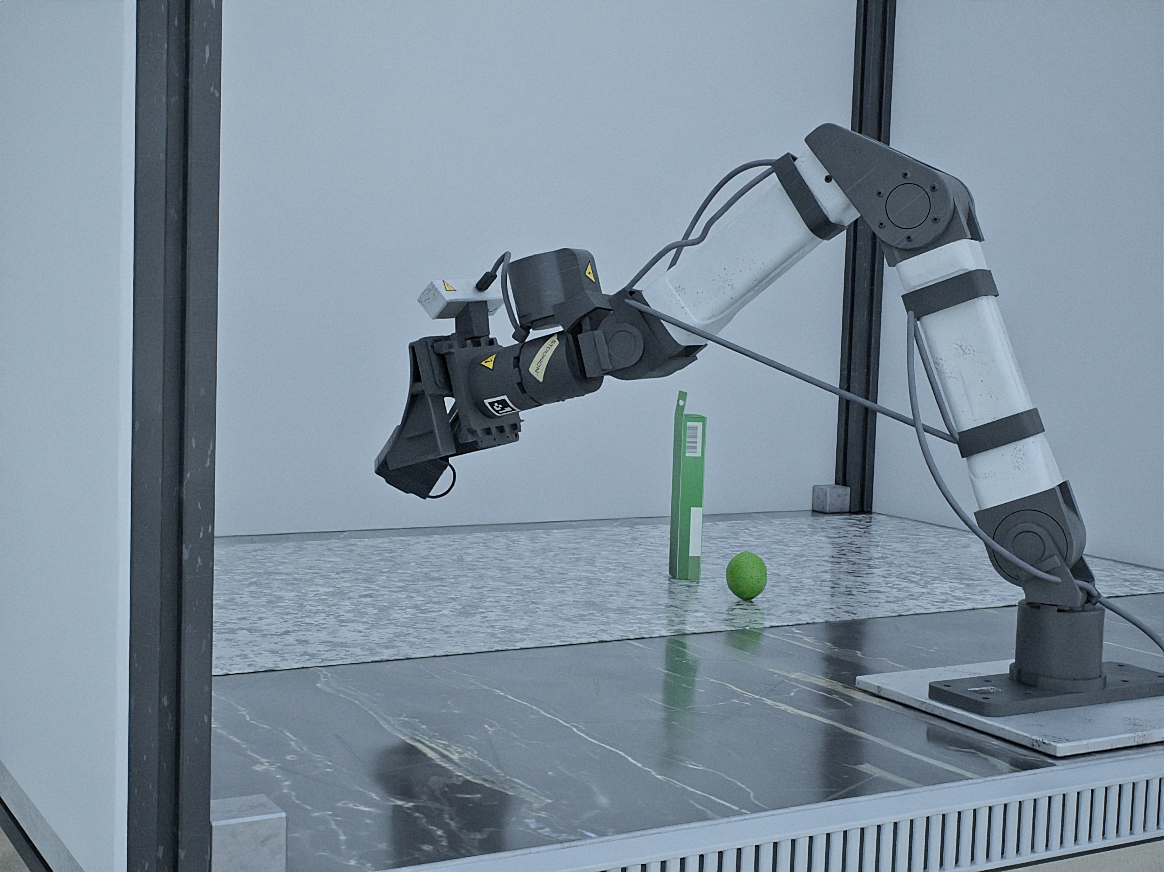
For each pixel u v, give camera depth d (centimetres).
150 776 78.6
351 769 102.6
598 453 218.7
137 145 75.7
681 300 132.1
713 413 227.2
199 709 79.5
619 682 127.9
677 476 174.6
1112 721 117.0
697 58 221.0
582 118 213.1
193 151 77.0
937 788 103.6
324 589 162.0
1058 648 121.4
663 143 219.5
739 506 230.7
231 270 192.0
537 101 209.7
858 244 233.3
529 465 213.7
